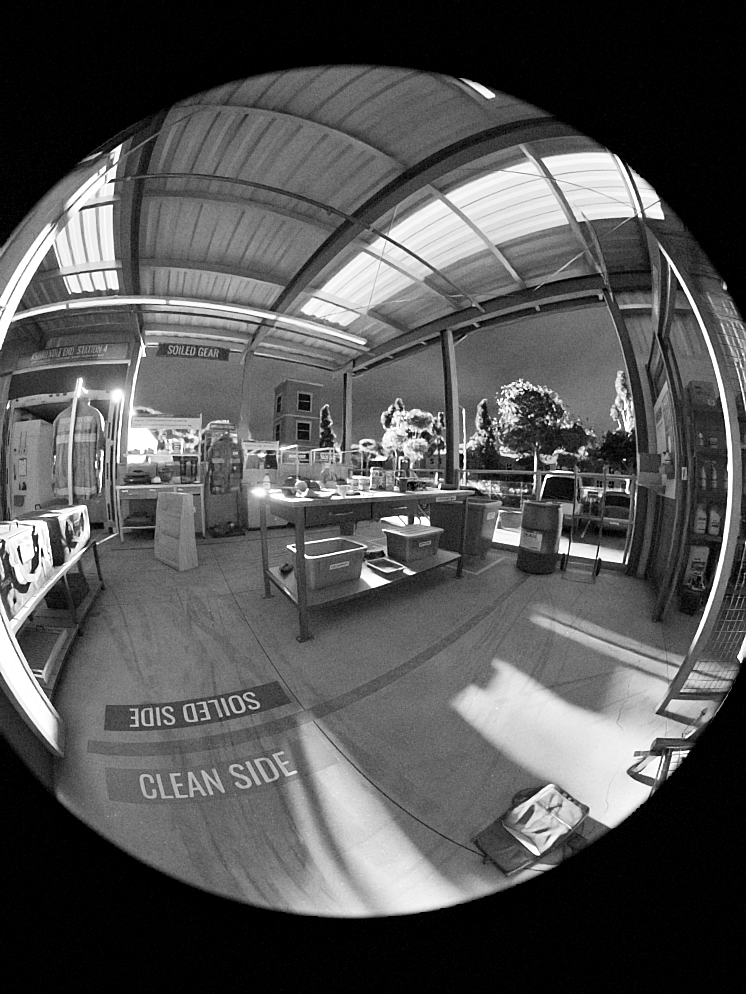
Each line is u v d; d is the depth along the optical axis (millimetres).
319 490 2024
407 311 3933
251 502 4292
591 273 1623
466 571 2560
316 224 1878
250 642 1348
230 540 3659
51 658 472
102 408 3678
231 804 330
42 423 2324
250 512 4290
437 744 654
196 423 4044
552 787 243
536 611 1560
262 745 640
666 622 747
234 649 1253
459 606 1826
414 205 1587
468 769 497
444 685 1006
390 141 732
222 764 498
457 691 949
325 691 1004
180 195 962
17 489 1975
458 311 3417
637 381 1539
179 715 673
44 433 2450
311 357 6006
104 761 238
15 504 1914
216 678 981
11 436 1747
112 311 2026
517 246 1807
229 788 397
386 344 4893
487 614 1650
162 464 3759
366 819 340
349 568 1813
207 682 936
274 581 1781
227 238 1952
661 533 1376
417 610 1817
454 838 205
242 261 2435
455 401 3755
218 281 2755
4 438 1603
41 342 1769
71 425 1315
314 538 4025
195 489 3538
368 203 1503
